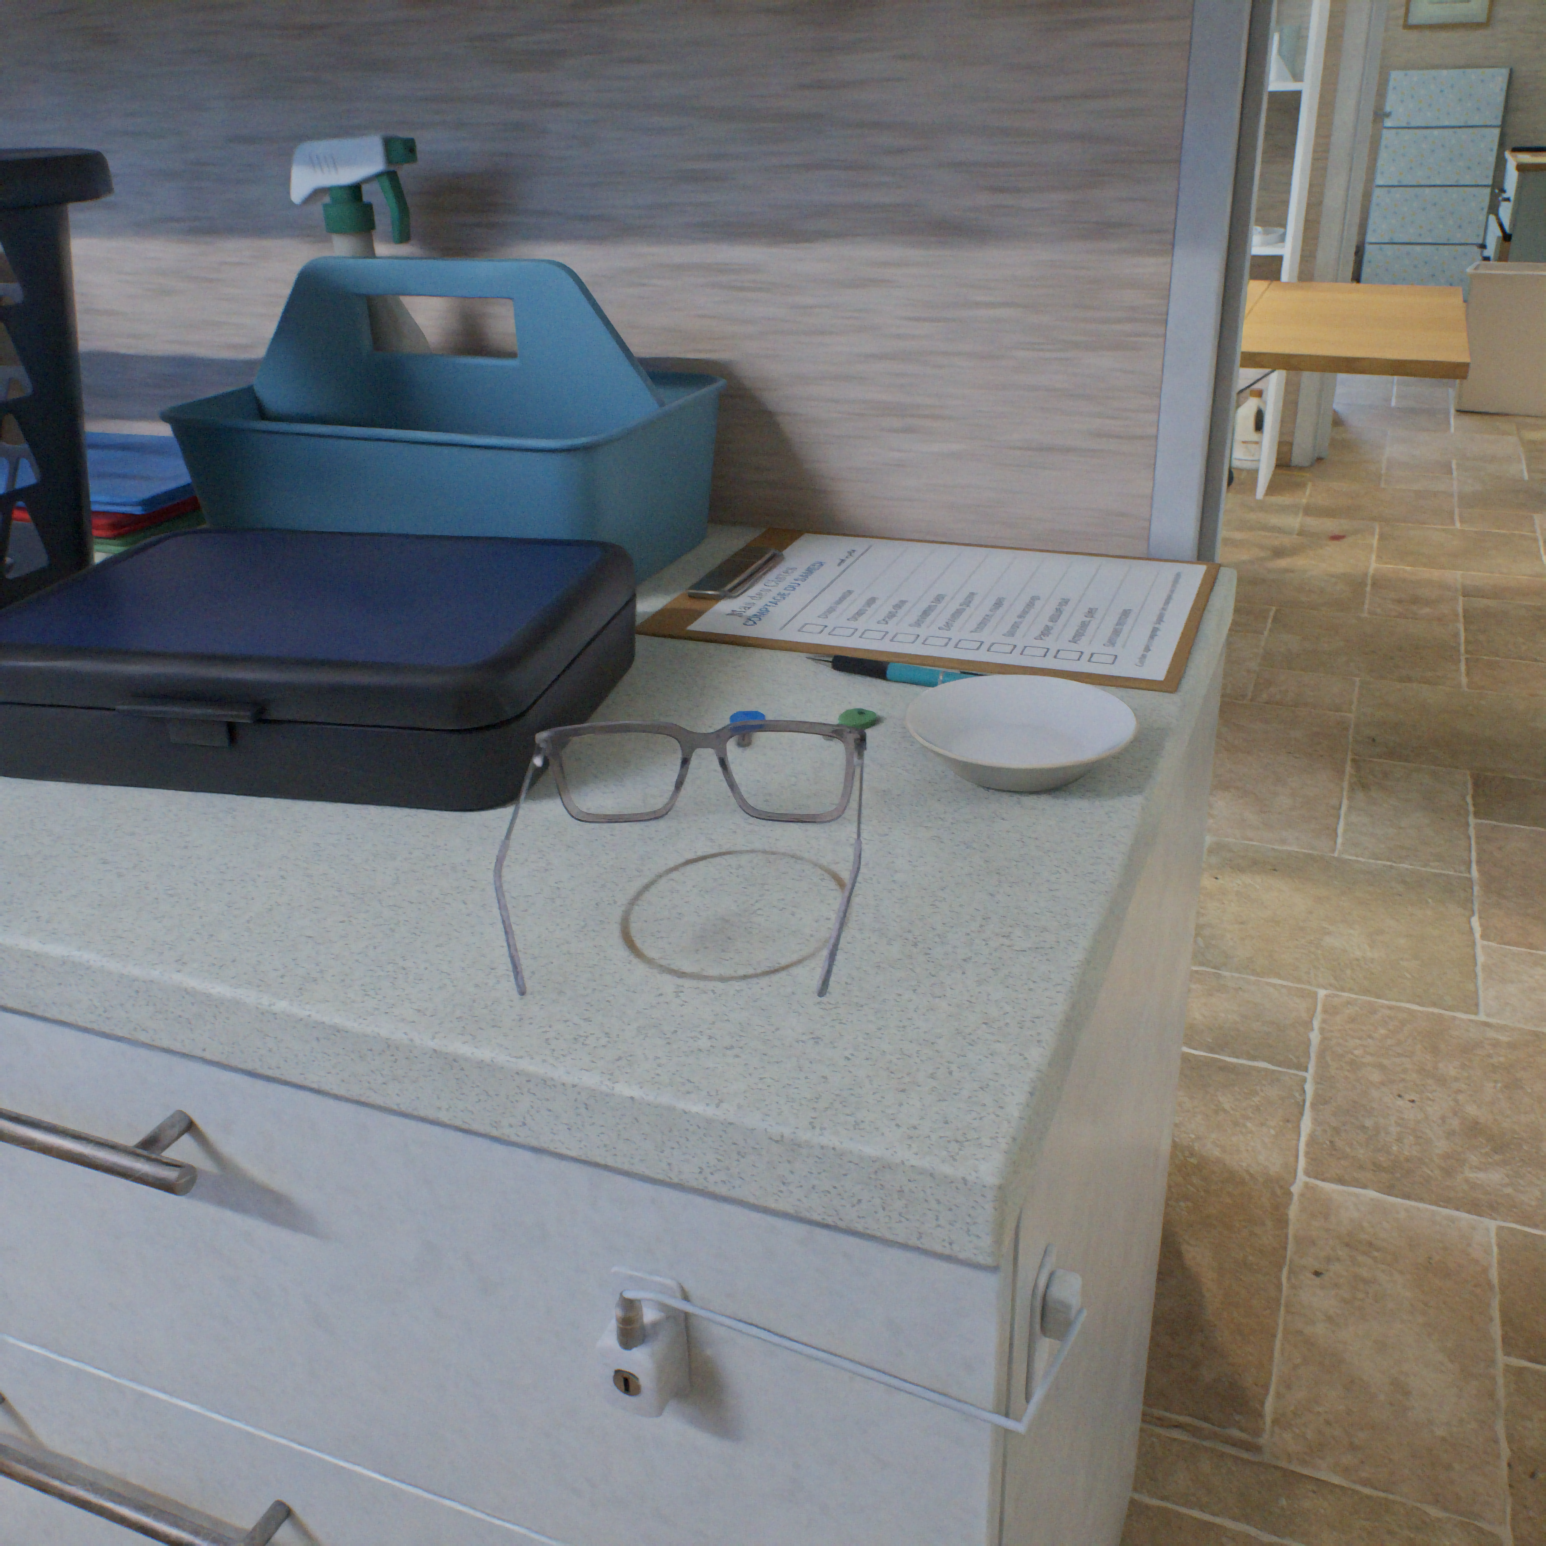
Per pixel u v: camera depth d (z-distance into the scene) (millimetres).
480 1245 574
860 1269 500
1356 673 3118
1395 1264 1585
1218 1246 1617
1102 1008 616
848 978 533
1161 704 753
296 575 777
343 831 651
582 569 771
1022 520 1001
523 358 949
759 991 527
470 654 660
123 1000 563
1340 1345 1487
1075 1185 613
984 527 1013
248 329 1181
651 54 966
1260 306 2840
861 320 986
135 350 1235
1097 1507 967
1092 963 551
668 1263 536
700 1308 512
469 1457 638
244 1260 641
